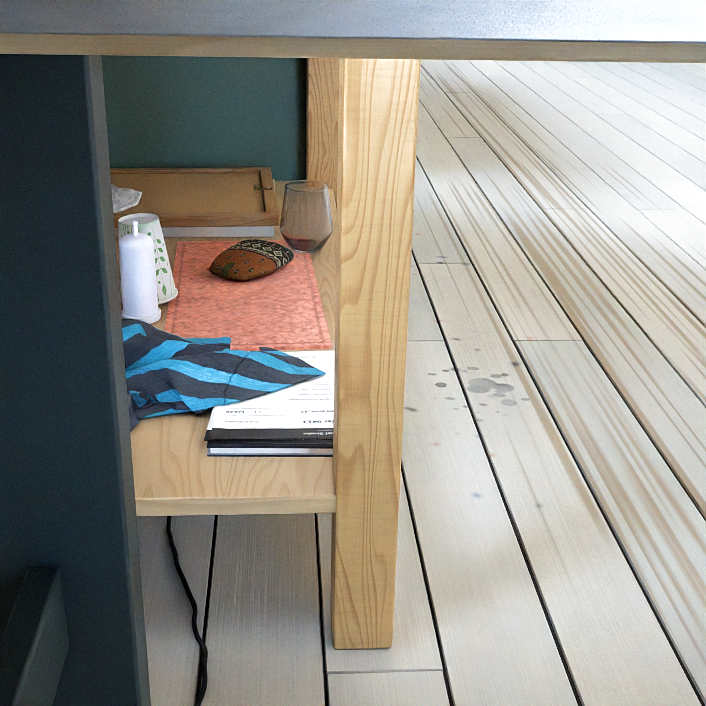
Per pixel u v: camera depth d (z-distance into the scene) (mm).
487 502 1265
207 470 974
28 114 494
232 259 1450
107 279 535
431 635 1035
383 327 869
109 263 541
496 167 2851
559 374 1613
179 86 1894
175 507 933
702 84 4251
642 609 1080
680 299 1931
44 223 517
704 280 2031
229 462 988
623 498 1281
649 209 2495
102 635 625
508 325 1794
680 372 1630
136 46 271
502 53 278
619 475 1332
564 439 1425
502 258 2129
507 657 1007
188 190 1766
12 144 499
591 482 1314
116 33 265
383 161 810
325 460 996
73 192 511
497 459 1363
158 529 1196
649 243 2245
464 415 1477
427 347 1698
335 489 937
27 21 262
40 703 548
